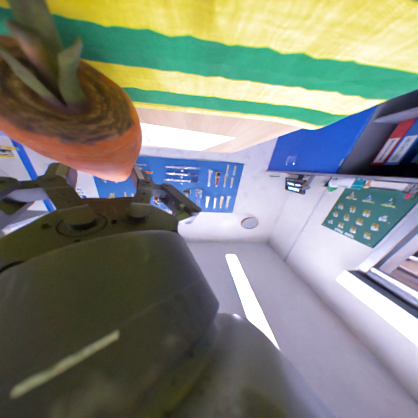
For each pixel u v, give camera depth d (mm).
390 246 883
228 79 72
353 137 808
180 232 2157
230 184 1794
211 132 188
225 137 209
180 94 91
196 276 51
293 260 1784
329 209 1366
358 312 1082
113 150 63
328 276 1330
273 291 1448
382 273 906
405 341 844
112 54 60
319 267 1427
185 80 76
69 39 54
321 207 1451
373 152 841
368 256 987
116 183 1685
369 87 70
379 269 936
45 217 64
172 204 125
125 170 108
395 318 791
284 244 1973
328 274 1331
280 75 66
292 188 1667
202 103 102
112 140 59
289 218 1910
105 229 69
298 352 968
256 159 1672
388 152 763
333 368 899
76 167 82
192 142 269
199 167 1657
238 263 1776
